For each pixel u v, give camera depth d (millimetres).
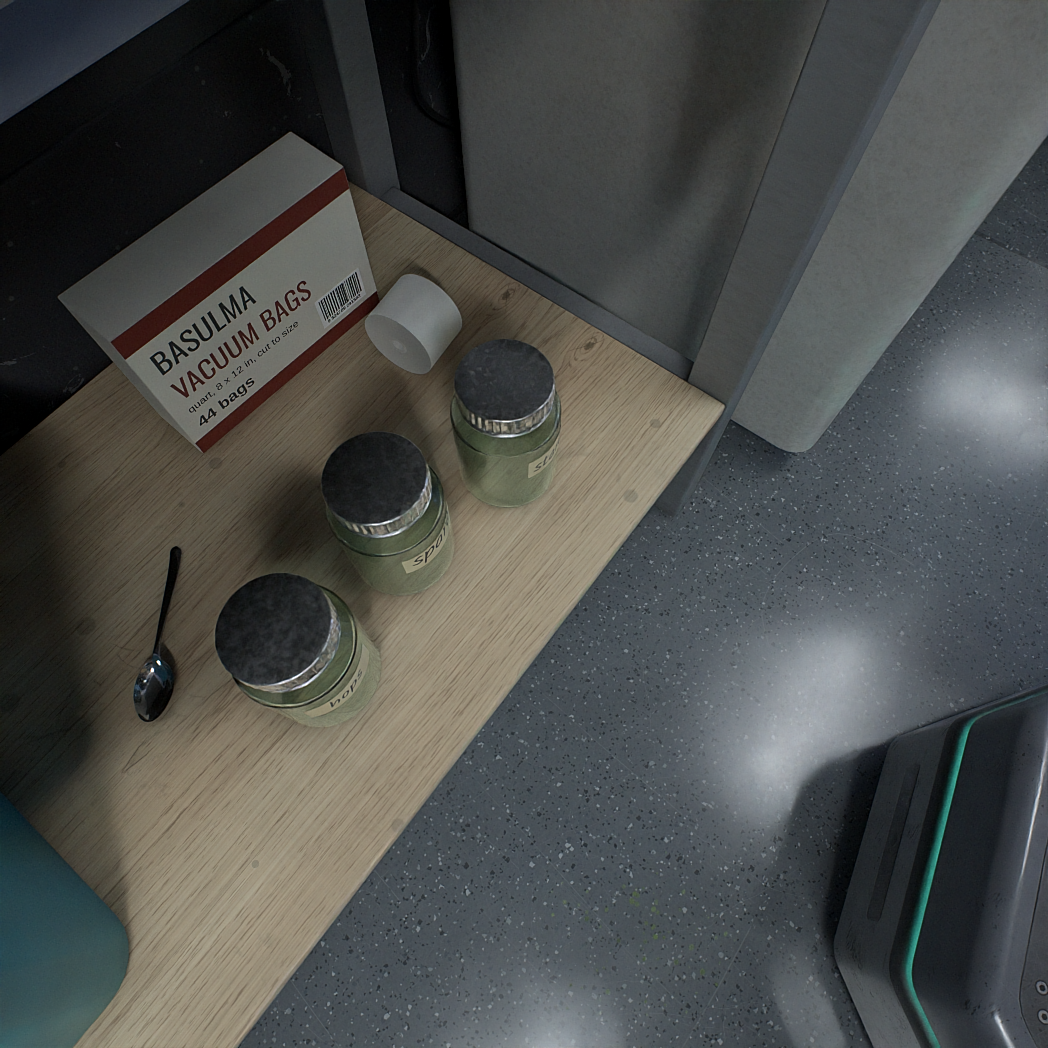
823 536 834
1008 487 859
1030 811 485
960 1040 464
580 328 653
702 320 752
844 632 788
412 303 580
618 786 725
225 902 466
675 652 780
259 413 618
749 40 508
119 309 475
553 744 742
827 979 656
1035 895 463
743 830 707
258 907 465
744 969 660
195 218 508
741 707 756
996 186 488
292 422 614
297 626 411
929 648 780
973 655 776
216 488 589
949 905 502
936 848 552
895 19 330
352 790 494
